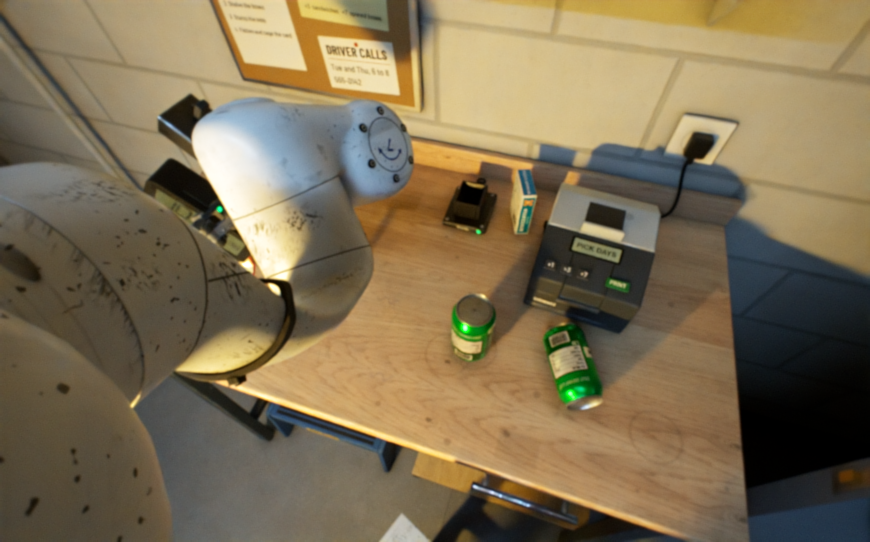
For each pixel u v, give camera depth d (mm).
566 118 784
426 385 666
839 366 1102
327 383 671
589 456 603
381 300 757
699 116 702
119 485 52
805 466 1419
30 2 960
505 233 841
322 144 267
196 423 1531
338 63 818
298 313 198
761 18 579
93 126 1275
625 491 577
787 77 625
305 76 867
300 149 250
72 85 1150
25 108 1310
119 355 116
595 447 610
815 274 892
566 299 684
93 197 124
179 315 137
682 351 692
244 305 167
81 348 105
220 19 822
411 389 663
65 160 1495
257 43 838
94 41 995
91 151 1260
